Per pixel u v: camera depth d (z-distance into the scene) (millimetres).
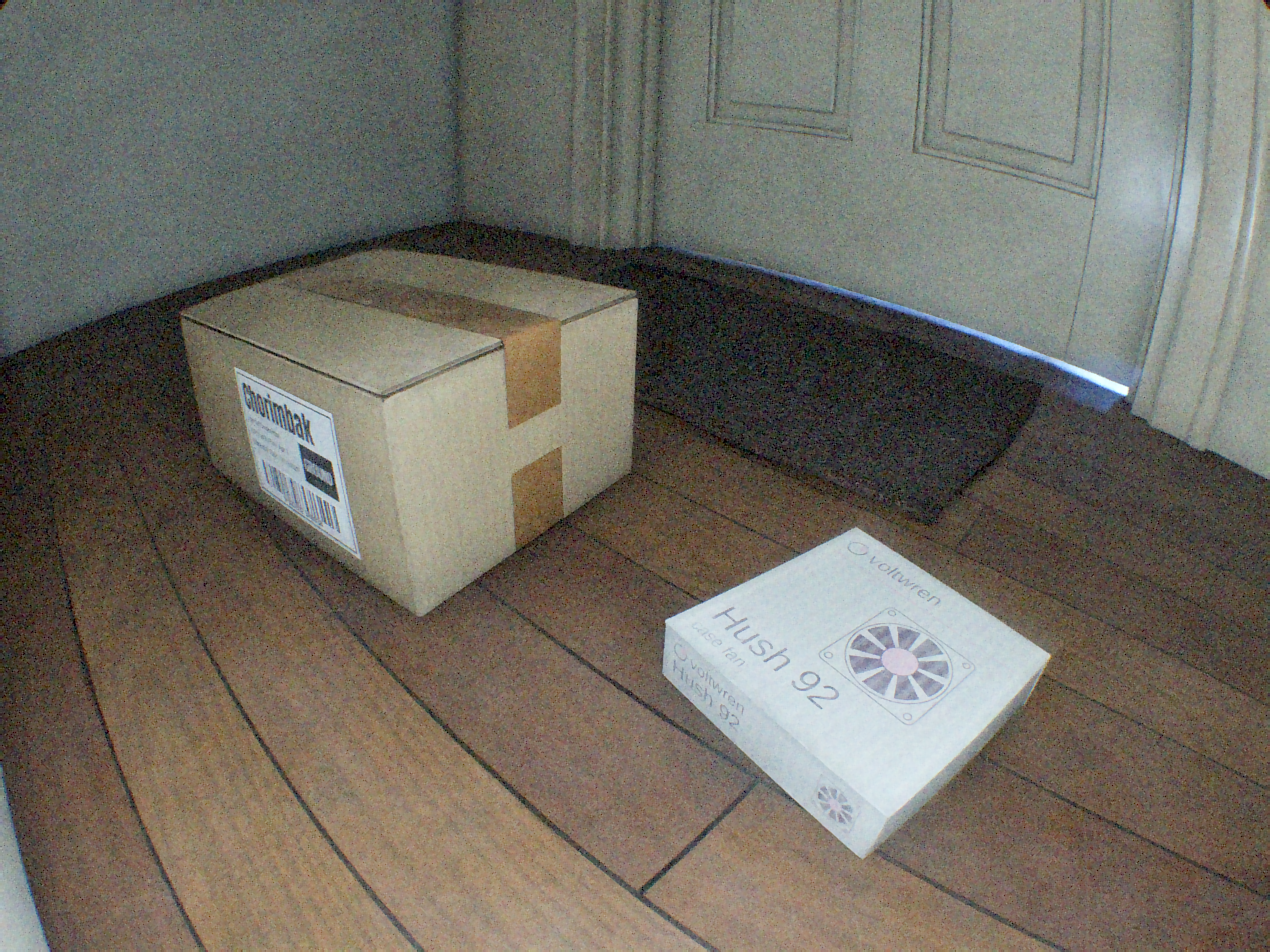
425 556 387
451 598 418
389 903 242
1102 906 225
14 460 539
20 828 218
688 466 566
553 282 495
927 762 270
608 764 318
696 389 681
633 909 251
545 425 442
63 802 242
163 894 218
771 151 1038
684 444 598
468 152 1425
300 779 292
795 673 320
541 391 427
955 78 786
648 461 571
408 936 230
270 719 321
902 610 359
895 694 306
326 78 1135
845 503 526
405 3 1169
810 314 921
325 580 424
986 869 256
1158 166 633
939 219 896
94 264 937
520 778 308
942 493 528
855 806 264
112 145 867
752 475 558
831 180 989
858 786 262
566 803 297
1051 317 833
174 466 540
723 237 1171
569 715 344
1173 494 558
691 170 1157
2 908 150
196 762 288
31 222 800
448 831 278
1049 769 302
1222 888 210
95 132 828
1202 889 214
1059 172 749
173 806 261
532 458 442
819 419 639
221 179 1072
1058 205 761
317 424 377
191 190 1033
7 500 474
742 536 485
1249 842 228
